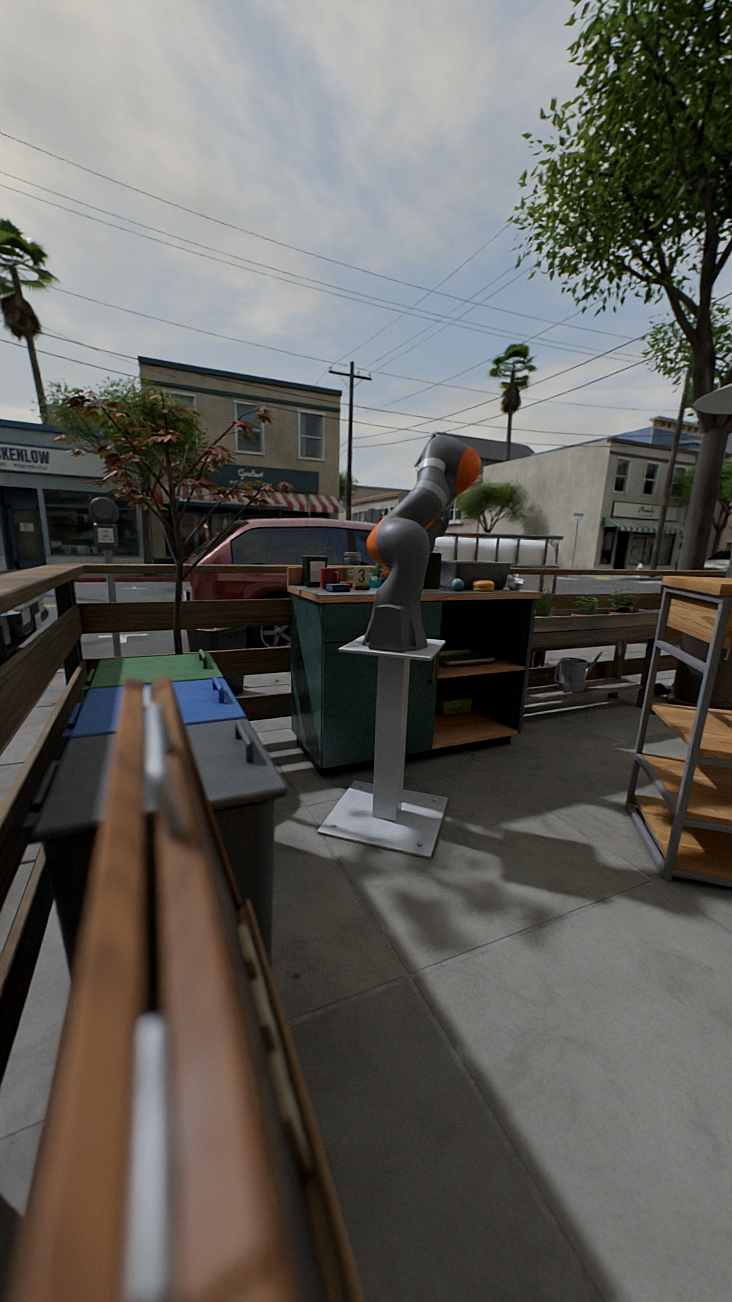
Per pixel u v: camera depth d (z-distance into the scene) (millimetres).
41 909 1145
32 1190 809
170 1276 105
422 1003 1138
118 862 232
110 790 296
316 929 1349
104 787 776
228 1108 131
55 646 1546
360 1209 789
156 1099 133
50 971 1196
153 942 784
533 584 3714
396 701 1765
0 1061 845
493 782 2246
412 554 1588
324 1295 308
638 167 4894
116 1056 146
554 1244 763
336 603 2027
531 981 1202
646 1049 1051
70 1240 109
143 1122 129
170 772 325
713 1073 1012
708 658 1420
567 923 1395
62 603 2054
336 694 2118
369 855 1686
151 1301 101
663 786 1699
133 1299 101
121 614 2228
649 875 1615
